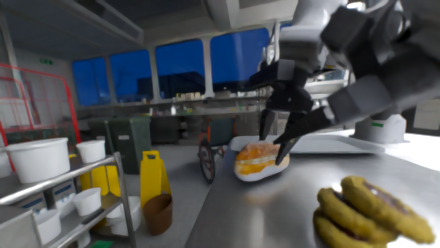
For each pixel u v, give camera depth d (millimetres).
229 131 1989
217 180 272
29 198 688
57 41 3806
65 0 2495
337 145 427
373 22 152
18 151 559
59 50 4315
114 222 1109
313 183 241
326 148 406
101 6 2950
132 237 1001
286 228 158
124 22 3493
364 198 120
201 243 147
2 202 487
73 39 3759
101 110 5168
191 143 3999
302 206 190
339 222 127
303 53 212
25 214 229
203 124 3699
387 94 120
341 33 123
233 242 145
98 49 4416
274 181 256
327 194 146
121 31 3588
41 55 4501
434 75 107
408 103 123
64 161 678
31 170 585
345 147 404
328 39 131
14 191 529
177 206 1503
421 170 260
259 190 232
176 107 4498
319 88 982
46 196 770
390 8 147
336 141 469
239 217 178
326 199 142
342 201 137
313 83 967
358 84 124
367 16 110
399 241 136
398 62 122
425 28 113
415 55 114
